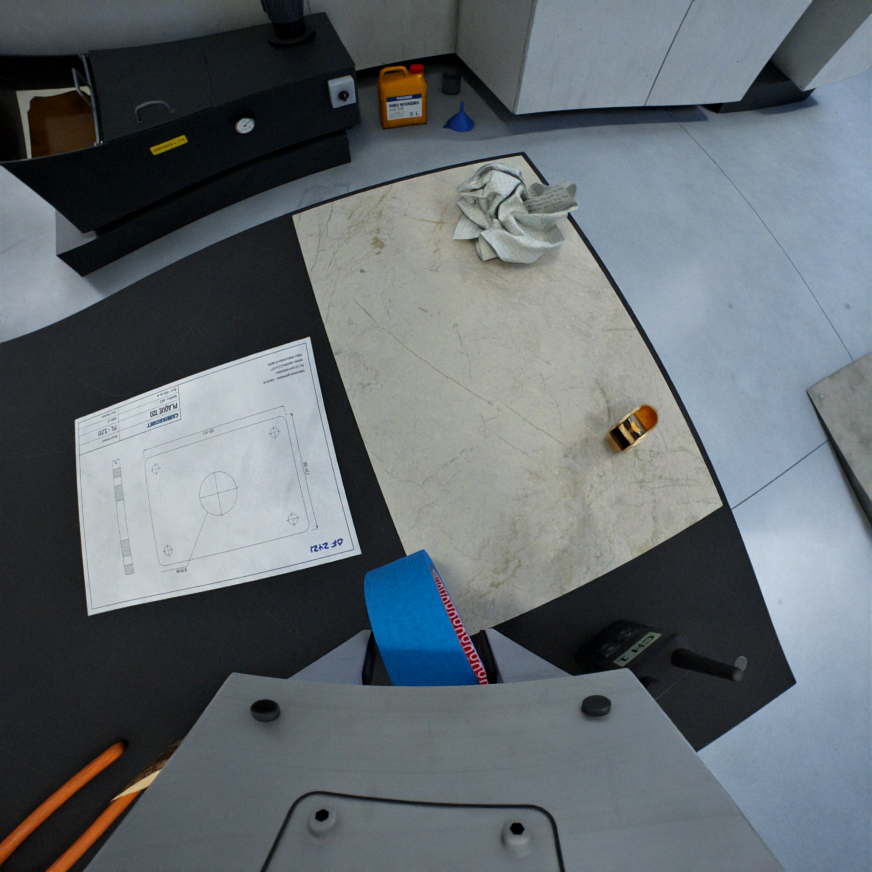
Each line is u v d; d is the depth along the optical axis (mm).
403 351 445
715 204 1642
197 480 397
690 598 386
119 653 339
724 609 383
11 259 1406
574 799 55
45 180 1062
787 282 1544
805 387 1395
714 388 1364
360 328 451
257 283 464
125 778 309
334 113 1333
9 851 289
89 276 1394
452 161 1598
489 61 1465
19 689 325
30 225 1462
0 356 424
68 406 410
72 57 1160
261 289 462
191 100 1103
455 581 384
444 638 140
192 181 1313
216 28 1235
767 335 1449
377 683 354
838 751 1032
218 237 1453
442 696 87
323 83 1194
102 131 1087
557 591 385
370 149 1607
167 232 1448
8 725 318
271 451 410
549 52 1245
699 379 1370
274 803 53
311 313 455
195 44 1202
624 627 346
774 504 1255
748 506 1250
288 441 413
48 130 1144
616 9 1149
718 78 1551
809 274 1574
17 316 1329
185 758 60
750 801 984
